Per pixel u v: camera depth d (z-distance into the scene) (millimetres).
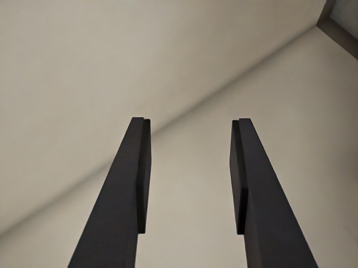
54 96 939
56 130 1019
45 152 1047
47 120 975
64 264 1145
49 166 1095
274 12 1328
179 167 1297
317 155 1354
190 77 1257
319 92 1462
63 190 1211
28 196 1121
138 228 144
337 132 1398
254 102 1422
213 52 1249
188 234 1209
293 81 1473
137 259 1167
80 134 1091
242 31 1278
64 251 1160
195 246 1195
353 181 1325
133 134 154
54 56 864
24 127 942
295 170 1325
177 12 1024
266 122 1392
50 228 1184
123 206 128
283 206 128
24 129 946
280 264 113
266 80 1466
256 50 1417
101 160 1238
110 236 119
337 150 1368
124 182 135
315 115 1420
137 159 144
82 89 984
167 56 1115
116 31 932
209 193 1268
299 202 1279
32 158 1029
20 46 794
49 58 859
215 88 1404
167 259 1173
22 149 985
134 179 136
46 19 792
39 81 882
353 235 1248
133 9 922
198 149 1329
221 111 1396
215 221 1232
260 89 1447
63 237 1176
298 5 1401
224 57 1310
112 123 1152
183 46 1132
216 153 1328
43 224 1187
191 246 1195
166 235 1202
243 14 1220
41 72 869
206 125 1369
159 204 1240
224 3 1125
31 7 755
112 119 1139
